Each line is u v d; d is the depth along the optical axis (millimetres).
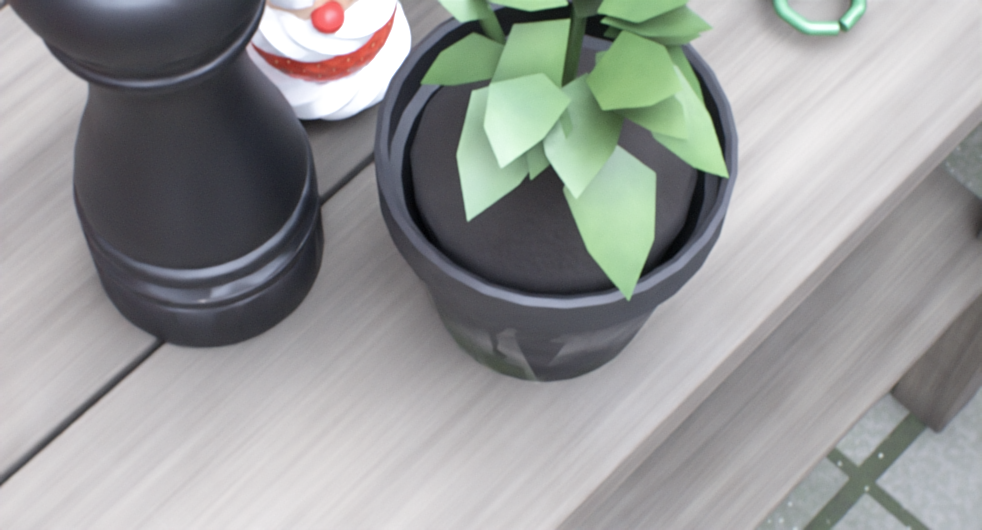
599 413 502
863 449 1404
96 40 377
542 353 475
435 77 422
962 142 1515
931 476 1395
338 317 512
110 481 491
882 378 1151
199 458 495
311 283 512
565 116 402
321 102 524
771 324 527
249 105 444
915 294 1175
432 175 457
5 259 518
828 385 1148
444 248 453
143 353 509
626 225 410
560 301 432
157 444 496
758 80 546
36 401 501
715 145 418
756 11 556
